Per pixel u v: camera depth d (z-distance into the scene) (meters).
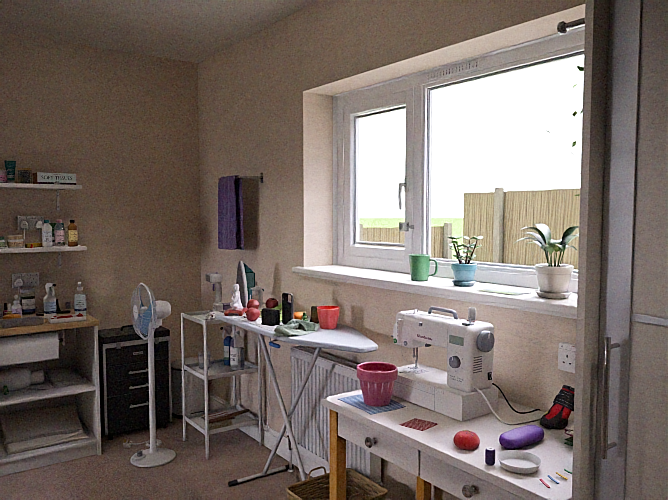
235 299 3.050
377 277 2.656
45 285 3.431
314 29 3.001
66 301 3.788
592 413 1.198
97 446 3.440
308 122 3.140
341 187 3.239
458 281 2.322
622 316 1.150
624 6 1.122
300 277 3.207
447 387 1.945
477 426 1.824
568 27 1.481
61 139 3.718
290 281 3.294
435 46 2.325
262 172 3.503
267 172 3.454
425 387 1.984
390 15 2.531
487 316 2.169
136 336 3.704
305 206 3.159
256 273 3.616
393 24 2.518
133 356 3.700
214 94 4.001
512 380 2.090
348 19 2.770
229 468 3.261
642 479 1.137
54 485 3.058
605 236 1.171
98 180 3.861
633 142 1.118
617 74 1.138
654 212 1.098
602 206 1.176
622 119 1.134
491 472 1.500
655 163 1.093
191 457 3.408
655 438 1.114
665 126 1.076
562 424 1.794
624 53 1.125
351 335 2.560
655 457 1.115
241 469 3.248
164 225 4.135
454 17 2.239
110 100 3.877
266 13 3.166
